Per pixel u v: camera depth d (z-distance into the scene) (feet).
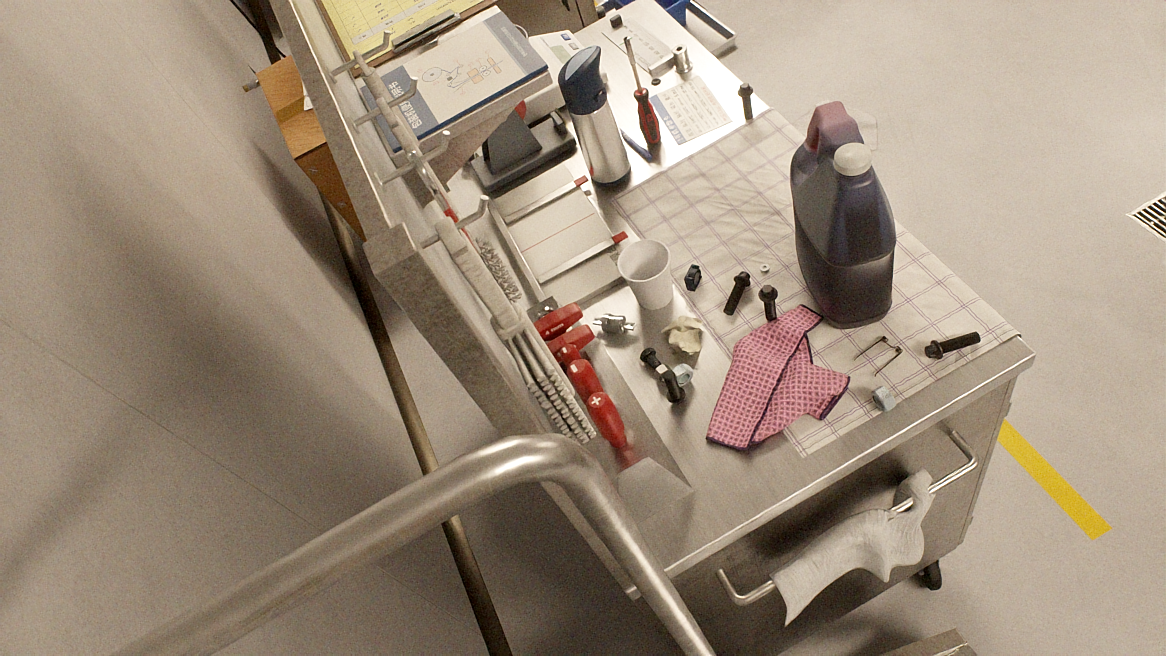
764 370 3.590
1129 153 7.116
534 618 6.201
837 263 3.241
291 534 3.875
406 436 7.225
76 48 4.616
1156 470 5.620
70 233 3.400
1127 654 5.070
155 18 6.700
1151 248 6.558
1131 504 5.542
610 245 4.253
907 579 5.653
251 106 8.574
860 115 8.123
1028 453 5.912
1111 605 5.240
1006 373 3.383
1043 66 7.935
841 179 3.011
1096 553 5.431
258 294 5.371
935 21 8.687
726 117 4.651
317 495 4.458
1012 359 3.391
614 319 3.945
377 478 5.701
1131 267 6.512
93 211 3.714
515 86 3.126
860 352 3.593
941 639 4.685
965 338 3.436
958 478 3.552
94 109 4.383
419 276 1.615
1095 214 6.867
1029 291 6.631
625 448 3.083
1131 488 5.598
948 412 3.408
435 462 7.230
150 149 4.886
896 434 3.345
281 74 7.301
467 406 7.484
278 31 12.358
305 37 2.133
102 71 4.819
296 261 6.831
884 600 5.616
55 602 2.218
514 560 6.510
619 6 9.758
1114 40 7.880
